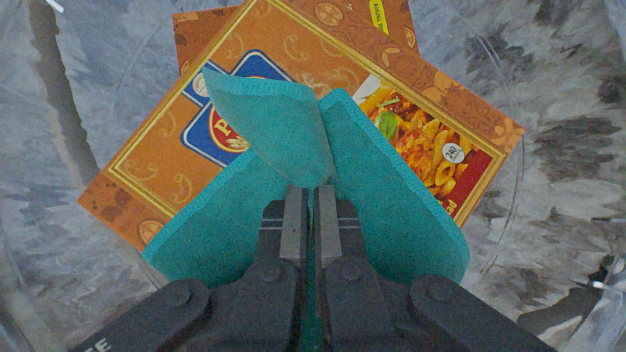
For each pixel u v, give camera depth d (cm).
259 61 14.1
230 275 12.7
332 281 7.5
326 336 8.2
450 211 13.5
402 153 13.8
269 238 9.5
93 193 13.2
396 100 14.1
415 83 14.2
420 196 13.4
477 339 6.3
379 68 14.3
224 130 13.7
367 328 6.5
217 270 12.6
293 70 14.1
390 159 13.6
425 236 13.1
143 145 13.5
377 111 14.0
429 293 7.1
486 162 13.9
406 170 13.6
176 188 13.3
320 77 14.1
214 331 7.0
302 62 14.2
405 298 7.8
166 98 13.8
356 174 13.5
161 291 7.2
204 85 13.9
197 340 6.9
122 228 13.0
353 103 13.9
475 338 6.4
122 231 13.0
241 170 13.1
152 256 12.7
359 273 7.5
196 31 18.1
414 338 7.1
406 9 18.7
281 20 14.4
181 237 12.8
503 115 14.2
